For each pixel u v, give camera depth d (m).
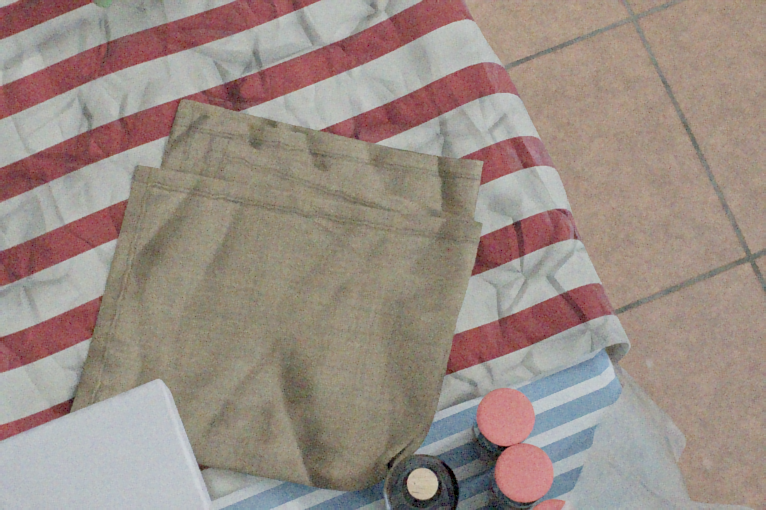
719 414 1.754
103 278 0.892
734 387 1.762
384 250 0.891
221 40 0.932
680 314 1.786
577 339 0.866
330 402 0.867
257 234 0.894
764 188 1.827
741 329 1.781
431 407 0.865
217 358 0.874
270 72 0.927
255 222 0.896
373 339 0.877
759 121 1.850
